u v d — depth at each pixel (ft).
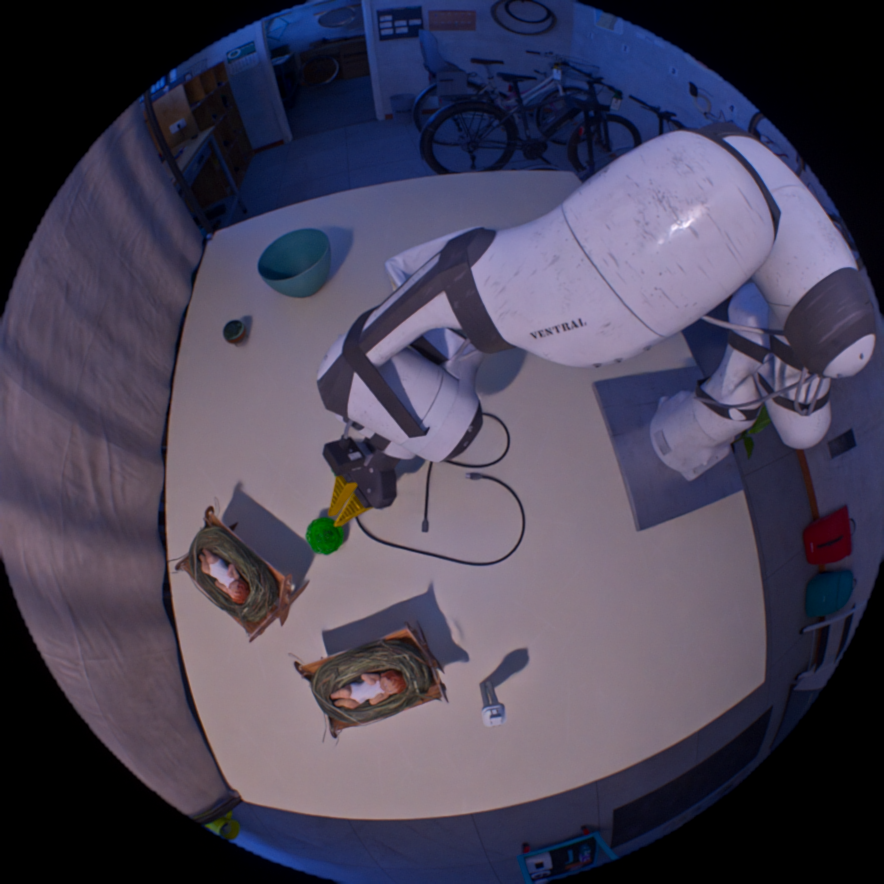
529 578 2.002
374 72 7.297
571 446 2.260
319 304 2.685
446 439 1.212
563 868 2.148
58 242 0.947
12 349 0.712
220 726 1.630
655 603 1.902
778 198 0.357
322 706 1.442
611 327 0.602
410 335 0.887
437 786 1.541
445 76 5.703
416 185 3.219
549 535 2.082
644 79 4.884
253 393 2.439
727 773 2.799
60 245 0.985
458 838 3.141
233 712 1.684
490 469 2.224
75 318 1.338
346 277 2.772
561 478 2.194
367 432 1.555
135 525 1.854
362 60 11.127
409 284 0.834
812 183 2.009
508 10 4.603
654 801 3.019
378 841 3.081
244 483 2.220
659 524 2.070
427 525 2.090
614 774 3.478
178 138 4.799
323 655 1.860
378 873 2.543
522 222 2.978
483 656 1.855
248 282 2.826
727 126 0.402
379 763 1.606
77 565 1.189
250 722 1.668
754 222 0.344
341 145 8.643
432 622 1.931
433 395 1.171
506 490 2.179
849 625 2.301
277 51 8.646
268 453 2.286
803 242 0.342
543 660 1.831
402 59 6.984
